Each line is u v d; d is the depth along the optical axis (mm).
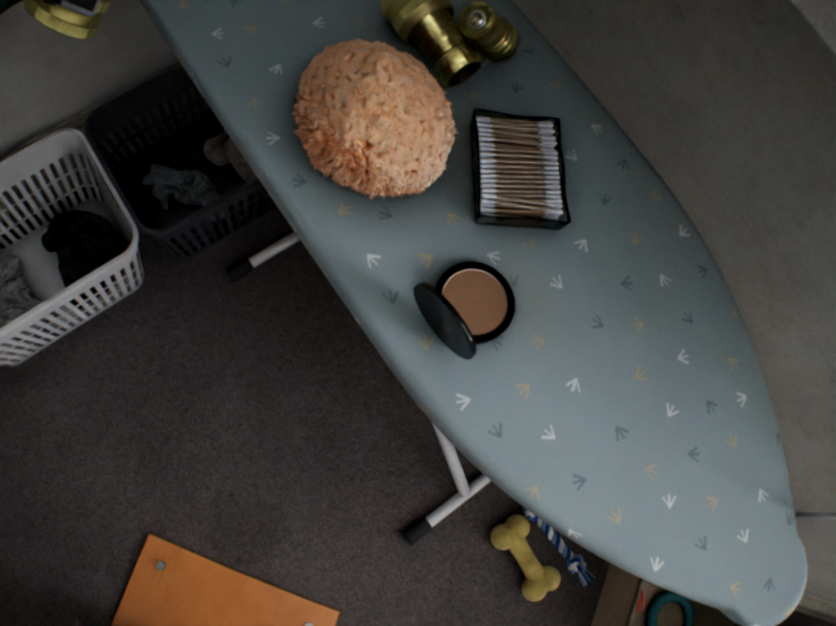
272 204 1452
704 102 561
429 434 1370
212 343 1341
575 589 1327
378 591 1257
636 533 514
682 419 551
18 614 1108
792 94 476
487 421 519
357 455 1330
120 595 1161
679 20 531
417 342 528
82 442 1231
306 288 1414
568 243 581
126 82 1221
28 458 1200
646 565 508
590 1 606
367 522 1294
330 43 598
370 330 529
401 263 545
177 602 1168
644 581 1352
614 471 526
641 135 657
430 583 1280
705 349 576
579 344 554
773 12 448
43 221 1317
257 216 1432
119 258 1106
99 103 1211
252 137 554
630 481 526
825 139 472
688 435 548
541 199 567
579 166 608
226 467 1274
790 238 560
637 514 519
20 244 1316
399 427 1363
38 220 1343
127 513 1210
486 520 1338
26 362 1253
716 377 570
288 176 549
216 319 1357
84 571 1160
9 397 1226
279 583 1227
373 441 1345
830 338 577
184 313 1348
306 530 1267
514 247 569
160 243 1382
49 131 1175
